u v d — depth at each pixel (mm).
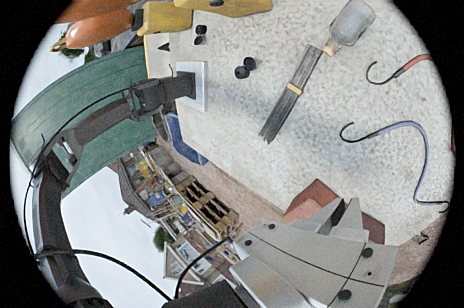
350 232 55
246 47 194
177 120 1027
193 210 2121
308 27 111
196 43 235
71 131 118
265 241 86
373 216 158
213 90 310
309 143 217
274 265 58
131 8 1103
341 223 71
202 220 1996
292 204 273
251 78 228
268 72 200
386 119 98
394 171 108
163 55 436
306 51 130
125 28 128
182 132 559
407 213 86
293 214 244
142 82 229
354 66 102
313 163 229
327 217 89
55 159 83
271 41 161
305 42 130
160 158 2897
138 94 240
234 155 388
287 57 163
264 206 1427
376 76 84
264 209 1457
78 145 140
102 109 171
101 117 171
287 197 324
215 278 8284
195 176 2497
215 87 301
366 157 146
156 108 283
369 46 67
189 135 525
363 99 116
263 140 290
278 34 146
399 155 95
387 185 124
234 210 2065
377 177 138
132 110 247
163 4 133
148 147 3529
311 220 97
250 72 222
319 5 74
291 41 142
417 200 64
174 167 2818
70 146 119
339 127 164
